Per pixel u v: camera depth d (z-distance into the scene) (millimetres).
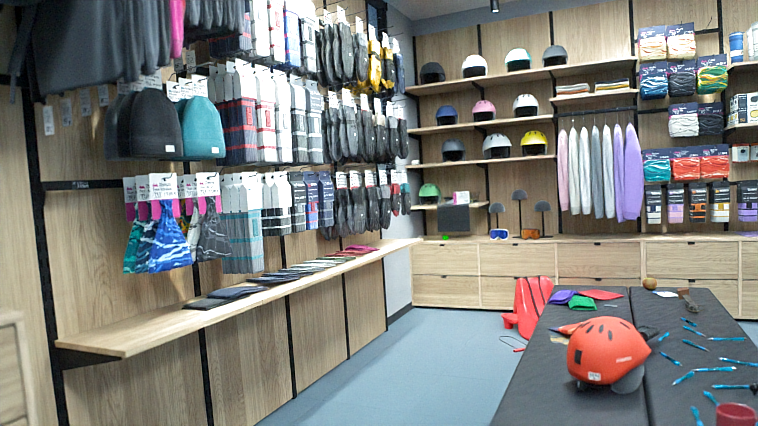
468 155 4500
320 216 2624
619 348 1458
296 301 2733
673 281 3538
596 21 3963
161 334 1528
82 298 1614
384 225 3211
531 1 4202
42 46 1344
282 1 2278
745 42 3553
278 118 2248
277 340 2566
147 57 1265
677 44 3485
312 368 2856
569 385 1570
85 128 1640
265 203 2250
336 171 3168
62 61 1314
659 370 1628
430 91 4438
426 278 4335
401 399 2592
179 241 1693
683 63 3515
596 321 1541
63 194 1566
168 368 1925
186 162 2039
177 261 1688
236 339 2286
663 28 3503
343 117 2800
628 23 3868
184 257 1722
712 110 3573
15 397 1048
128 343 1450
